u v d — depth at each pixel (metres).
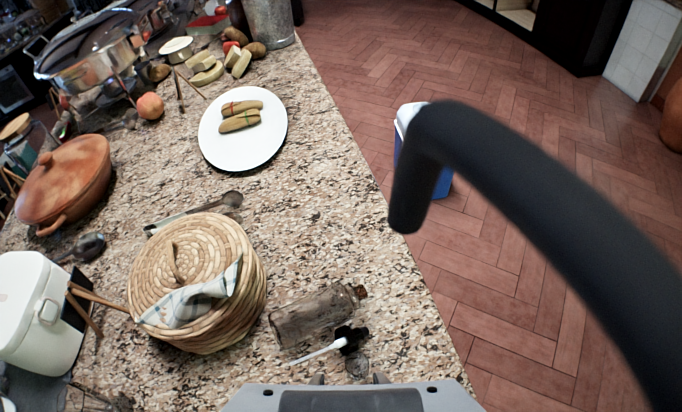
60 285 0.451
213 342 0.433
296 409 0.132
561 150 1.828
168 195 0.682
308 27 3.491
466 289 1.385
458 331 1.276
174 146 0.795
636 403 0.926
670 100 1.562
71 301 0.409
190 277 0.417
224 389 0.421
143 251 0.468
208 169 0.715
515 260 1.431
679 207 1.424
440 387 0.165
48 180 0.613
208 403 0.410
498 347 1.204
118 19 0.799
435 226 1.614
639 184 1.576
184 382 0.431
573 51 2.274
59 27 3.485
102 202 0.705
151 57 1.224
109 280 0.560
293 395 0.139
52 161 0.637
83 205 0.645
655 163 1.655
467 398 0.146
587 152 1.791
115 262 0.586
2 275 0.418
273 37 1.033
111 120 0.959
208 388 0.423
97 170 0.647
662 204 1.461
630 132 1.860
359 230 0.560
